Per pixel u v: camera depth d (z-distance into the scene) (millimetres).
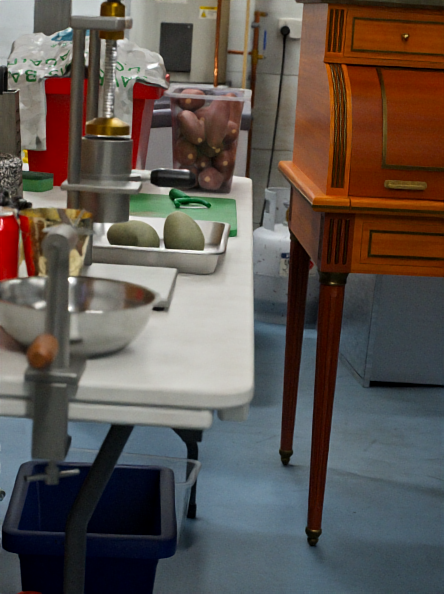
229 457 3528
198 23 5100
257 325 5033
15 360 1442
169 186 1776
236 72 5531
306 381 4304
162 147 3872
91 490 1613
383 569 2868
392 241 2818
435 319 4271
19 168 2206
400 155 2793
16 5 5501
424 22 2903
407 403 4123
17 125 2466
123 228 2002
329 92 2812
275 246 5011
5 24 5517
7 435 3599
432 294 4253
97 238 2209
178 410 1385
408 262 2829
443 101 2829
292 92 5540
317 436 2909
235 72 5531
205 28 5118
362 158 2789
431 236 2821
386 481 3416
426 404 4125
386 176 2798
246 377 1429
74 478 2719
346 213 2801
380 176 2798
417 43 2913
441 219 2815
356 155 2787
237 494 3261
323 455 2919
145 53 2814
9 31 5522
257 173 5609
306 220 3072
